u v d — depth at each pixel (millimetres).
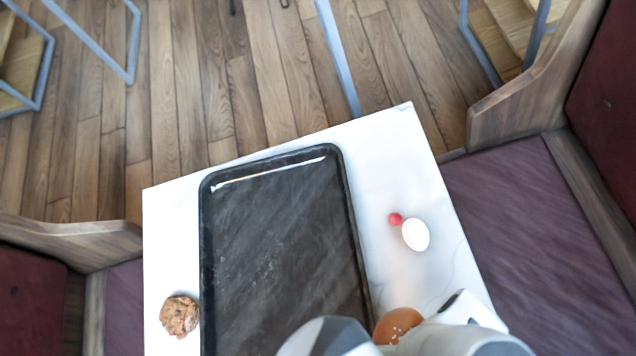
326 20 976
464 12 1745
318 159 847
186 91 2067
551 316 882
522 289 917
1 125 2287
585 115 876
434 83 1750
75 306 1164
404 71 1811
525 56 1322
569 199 972
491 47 1681
